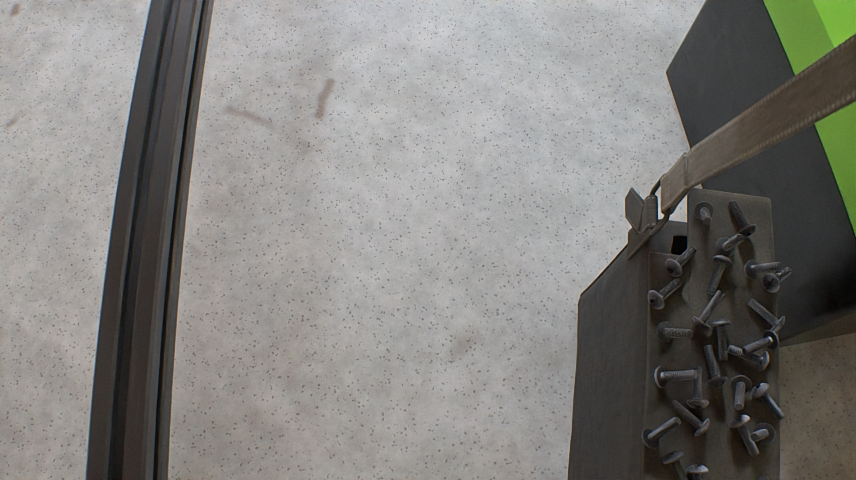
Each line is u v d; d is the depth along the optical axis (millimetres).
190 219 539
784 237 437
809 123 176
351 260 529
